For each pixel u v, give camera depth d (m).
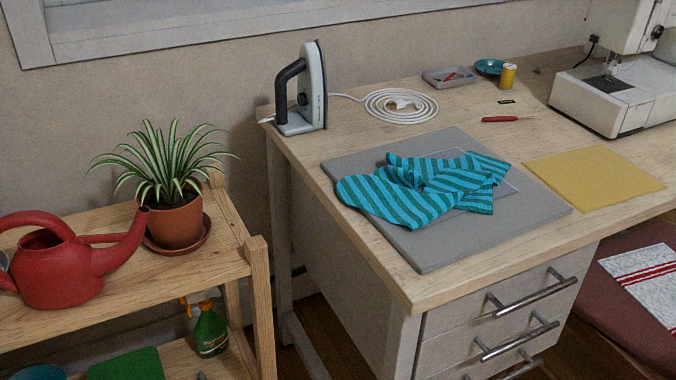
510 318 0.885
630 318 1.040
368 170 0.894
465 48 1.441
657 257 1.184
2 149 1.023
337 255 1.018
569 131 1.053
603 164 0.951
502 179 0.881
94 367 1.170
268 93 1.235
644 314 1.049
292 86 1.254
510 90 1.199
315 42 0.964
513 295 0.844
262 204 1.407
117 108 1.088
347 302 1.033
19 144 1.034
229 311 1.338
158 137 0.943
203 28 1.073
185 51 1.090
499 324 0.878
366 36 1.274
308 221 1.126
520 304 0.780
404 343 0.776
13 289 0.821
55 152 1.076
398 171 0.838
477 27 1.420
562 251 0.787
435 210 0.784
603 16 0.963
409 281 0.702
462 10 1.366
